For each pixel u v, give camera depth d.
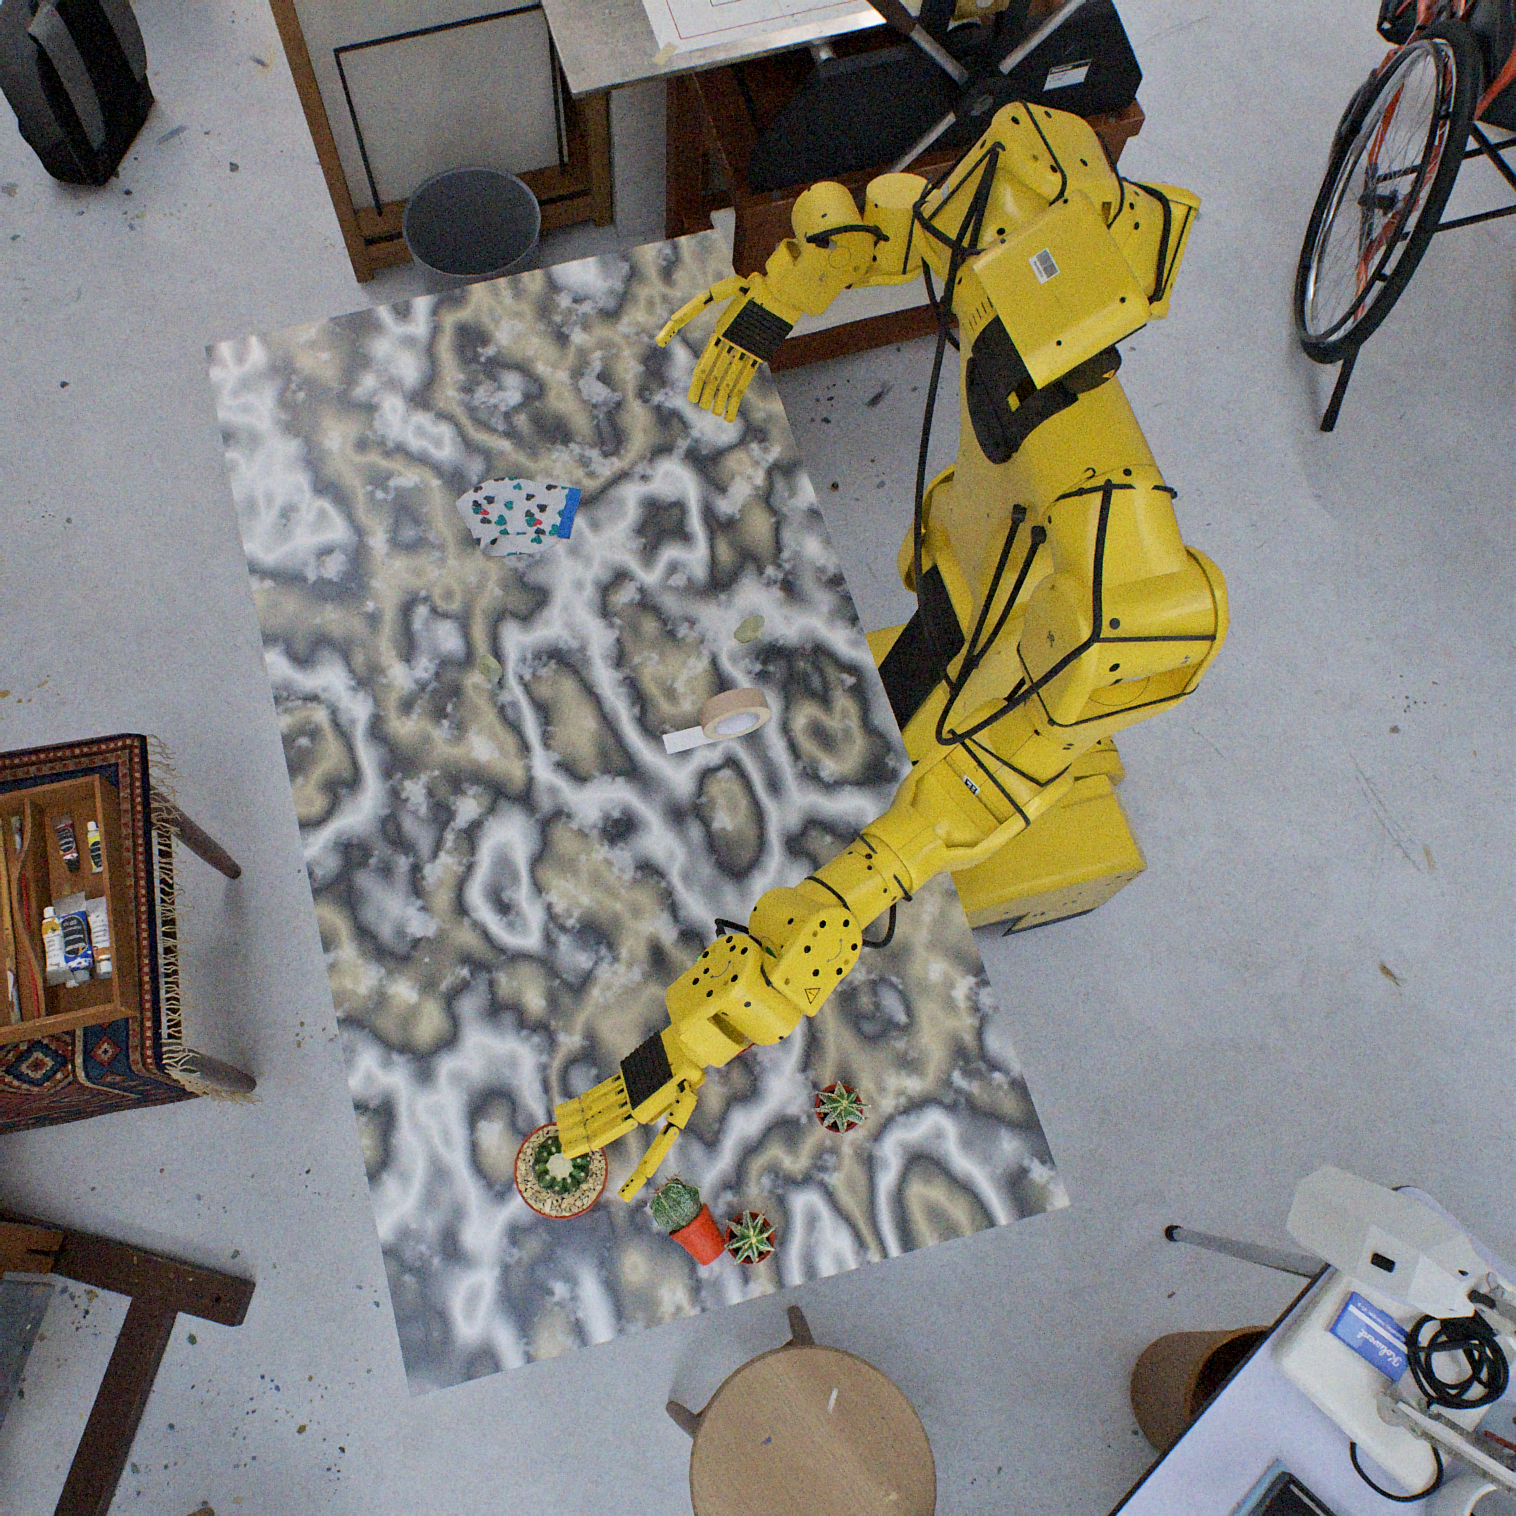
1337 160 2.659
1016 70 1.985
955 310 1.152
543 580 1.673
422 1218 1.427
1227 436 2.673
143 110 2.942
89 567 2.609
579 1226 1.423
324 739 1.607
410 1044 1.487
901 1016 1.491
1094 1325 2.142
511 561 1.682
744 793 1.578
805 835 1.560
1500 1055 2.272
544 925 1.529
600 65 1.882
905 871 1.285
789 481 1.714
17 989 1.729
